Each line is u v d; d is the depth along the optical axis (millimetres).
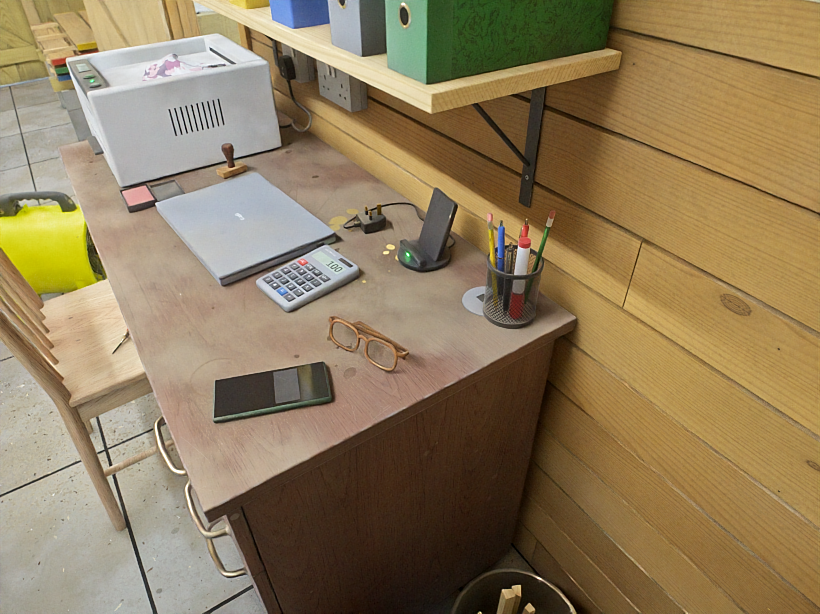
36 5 4126
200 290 899
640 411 800
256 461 638
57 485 1450
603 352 821
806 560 648
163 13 2239
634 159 656
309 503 708
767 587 713
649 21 577
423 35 492
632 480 869
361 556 867
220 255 939
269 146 1330
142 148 1166
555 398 964
